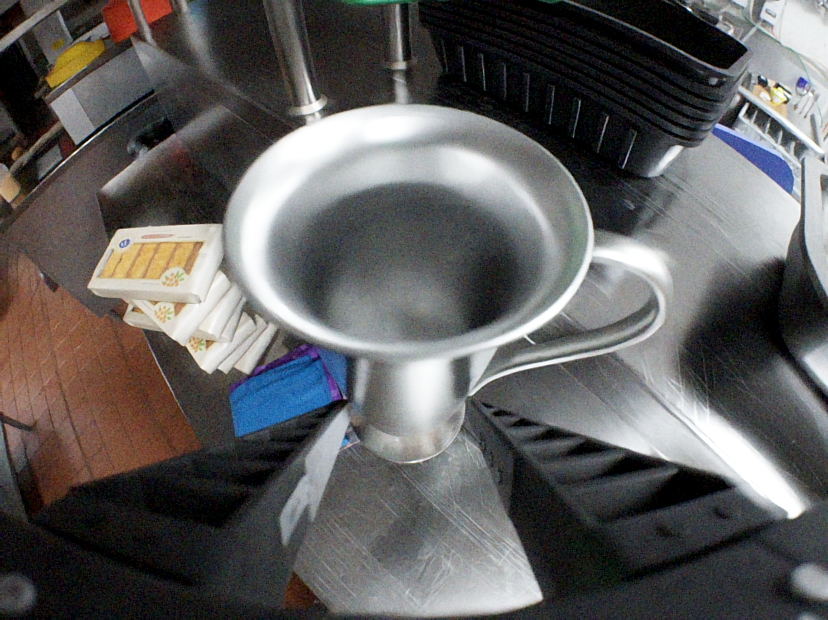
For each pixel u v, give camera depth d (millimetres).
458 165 121
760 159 280
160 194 703
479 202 124
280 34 195
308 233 117
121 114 982
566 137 233
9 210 797
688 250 186
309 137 106
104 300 1389
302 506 80
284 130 262
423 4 223
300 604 1032
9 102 3665
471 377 119
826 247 168
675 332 161
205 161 696
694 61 121
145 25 488
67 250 1098
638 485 63
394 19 245
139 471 60
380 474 438
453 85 267
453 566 382
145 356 1493
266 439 103
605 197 204
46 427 1284
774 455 126
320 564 382
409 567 382
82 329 1566
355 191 125
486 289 146
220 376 499
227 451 87
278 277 88
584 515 52
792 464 122
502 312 125
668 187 212
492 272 136
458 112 113
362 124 113
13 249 1955
